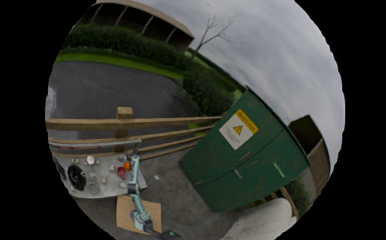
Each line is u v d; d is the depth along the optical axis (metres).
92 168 0.562
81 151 0.955
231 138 1.395
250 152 1.217
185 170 1.960
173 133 1.377
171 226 0.963
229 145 1.408
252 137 1.215
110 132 1.636
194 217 1.274
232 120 1.395
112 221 0.498
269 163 1.039
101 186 0.511
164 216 1.078
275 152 1.008
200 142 1.715
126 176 0.762
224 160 1.442
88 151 1.070
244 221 1.230
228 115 1.433
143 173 1.514
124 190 0.642
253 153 1.190
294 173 0.781
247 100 1.269
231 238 0.817
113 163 0.765
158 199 1.288
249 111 1.252
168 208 1.236
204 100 3.408
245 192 1.179
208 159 1.611
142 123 0.875
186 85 3.975
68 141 0.406
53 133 0.463
